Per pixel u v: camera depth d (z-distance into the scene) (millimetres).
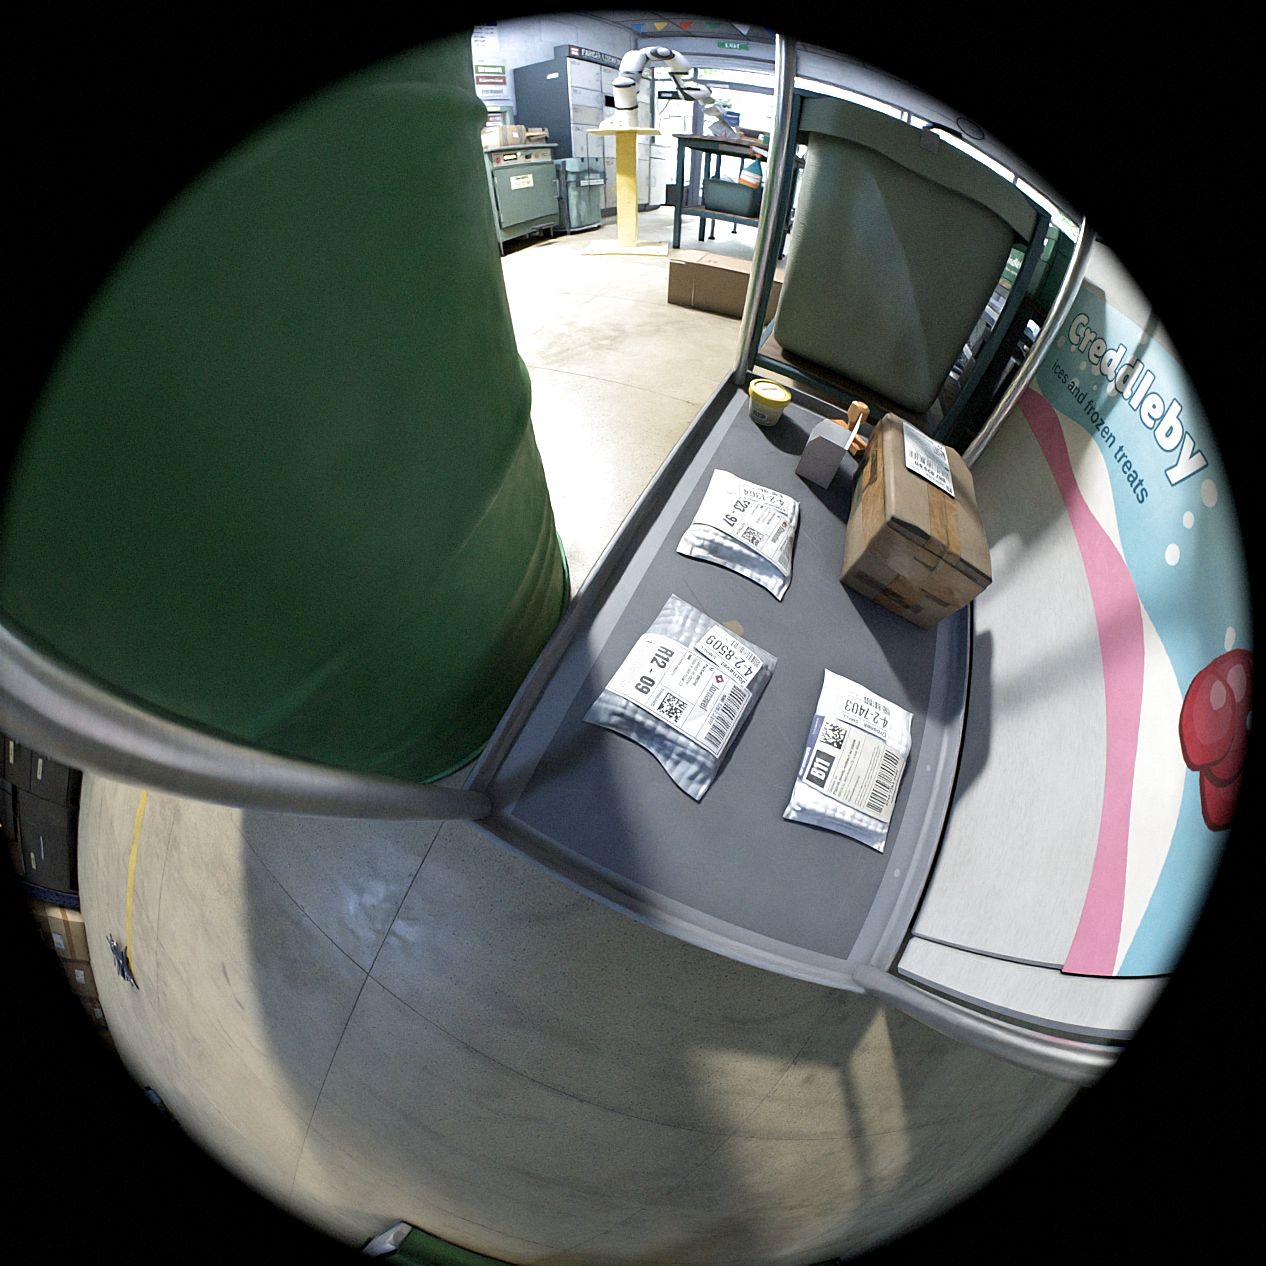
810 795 314
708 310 989
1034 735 270
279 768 101
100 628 63
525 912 425
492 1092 311
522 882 439
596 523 628
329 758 291
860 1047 315
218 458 84
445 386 175
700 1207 175
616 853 317
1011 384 263
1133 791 99
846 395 586
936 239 213
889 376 512
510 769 345
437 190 82
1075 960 79
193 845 412
